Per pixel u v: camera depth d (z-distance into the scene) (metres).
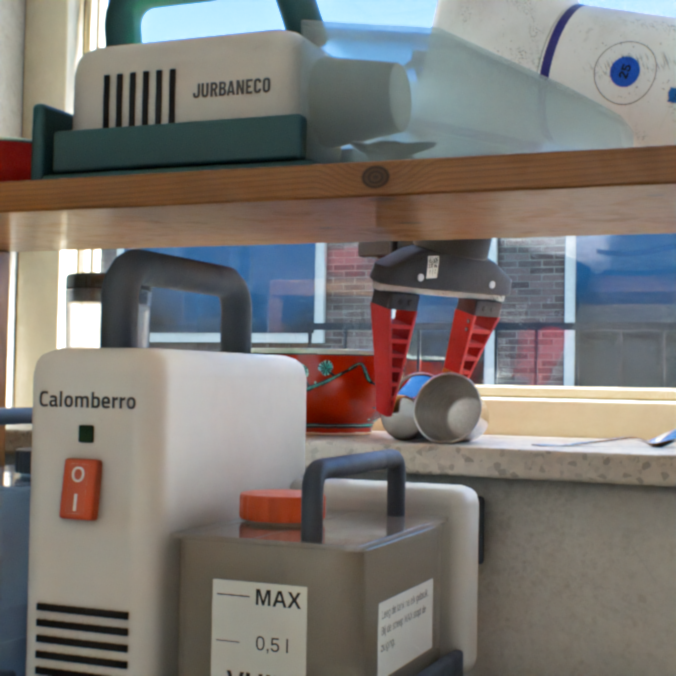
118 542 0.673
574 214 0.725
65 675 0.681
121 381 0.676
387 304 0.902
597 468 0.839
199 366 0.715
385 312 0.905
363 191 0.671
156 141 0.772
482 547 0.891
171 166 0.770
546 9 0.856
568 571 0.879
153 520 0.671
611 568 0.867
